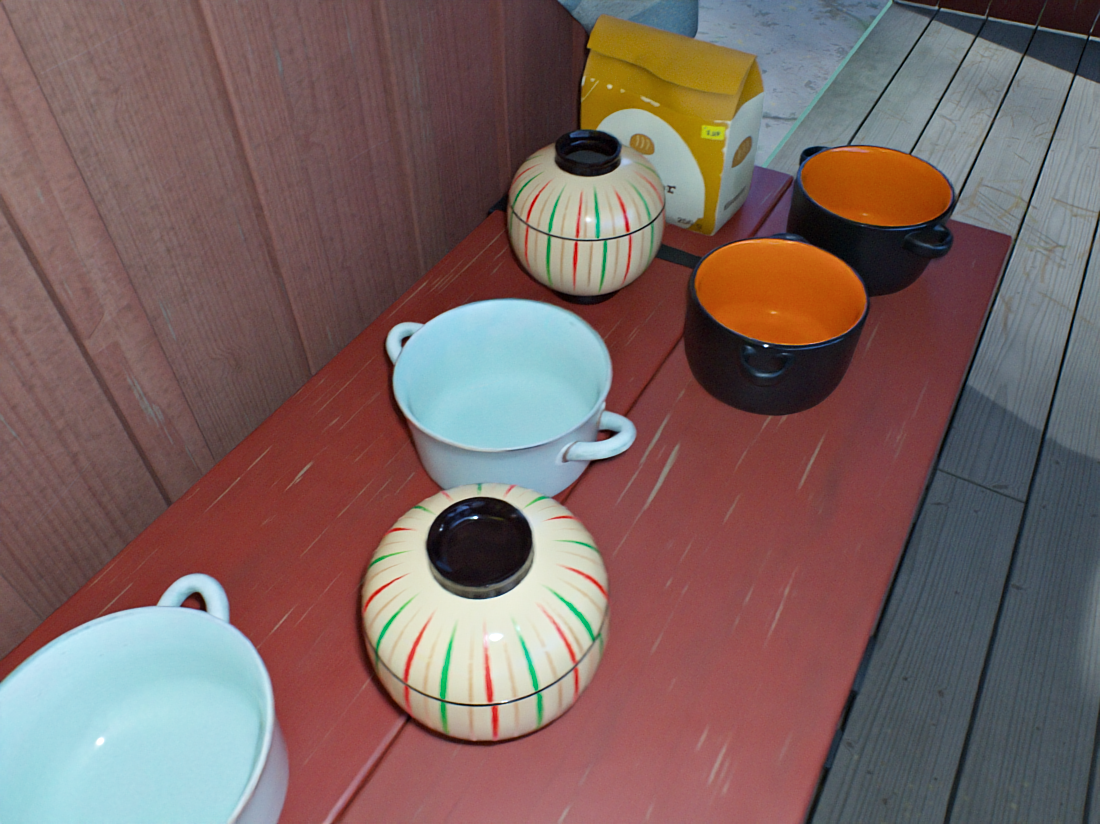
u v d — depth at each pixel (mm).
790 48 2082
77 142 448
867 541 522
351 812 417
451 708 369
